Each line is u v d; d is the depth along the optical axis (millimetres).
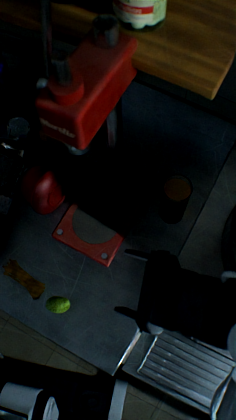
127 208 930
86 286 881
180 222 931
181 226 927
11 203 965
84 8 583
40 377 1456
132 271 891
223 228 848
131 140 1020
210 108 940
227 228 788
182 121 1024
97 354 823
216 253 827
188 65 530
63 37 573
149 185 951
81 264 901
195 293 504
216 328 469
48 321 854
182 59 535
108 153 791
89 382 1451
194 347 1139
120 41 528
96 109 515
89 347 829
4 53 1159
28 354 1673
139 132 1029
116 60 516
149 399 1583
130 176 962
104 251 892
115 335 838
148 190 946
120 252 909
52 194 886
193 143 1011
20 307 867
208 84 516
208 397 1079
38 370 1478
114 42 516
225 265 790
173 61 534
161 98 986
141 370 1119
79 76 481
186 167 985
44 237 929
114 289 877
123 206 932
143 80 981
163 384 1124
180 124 1034
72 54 523
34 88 1099
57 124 513
